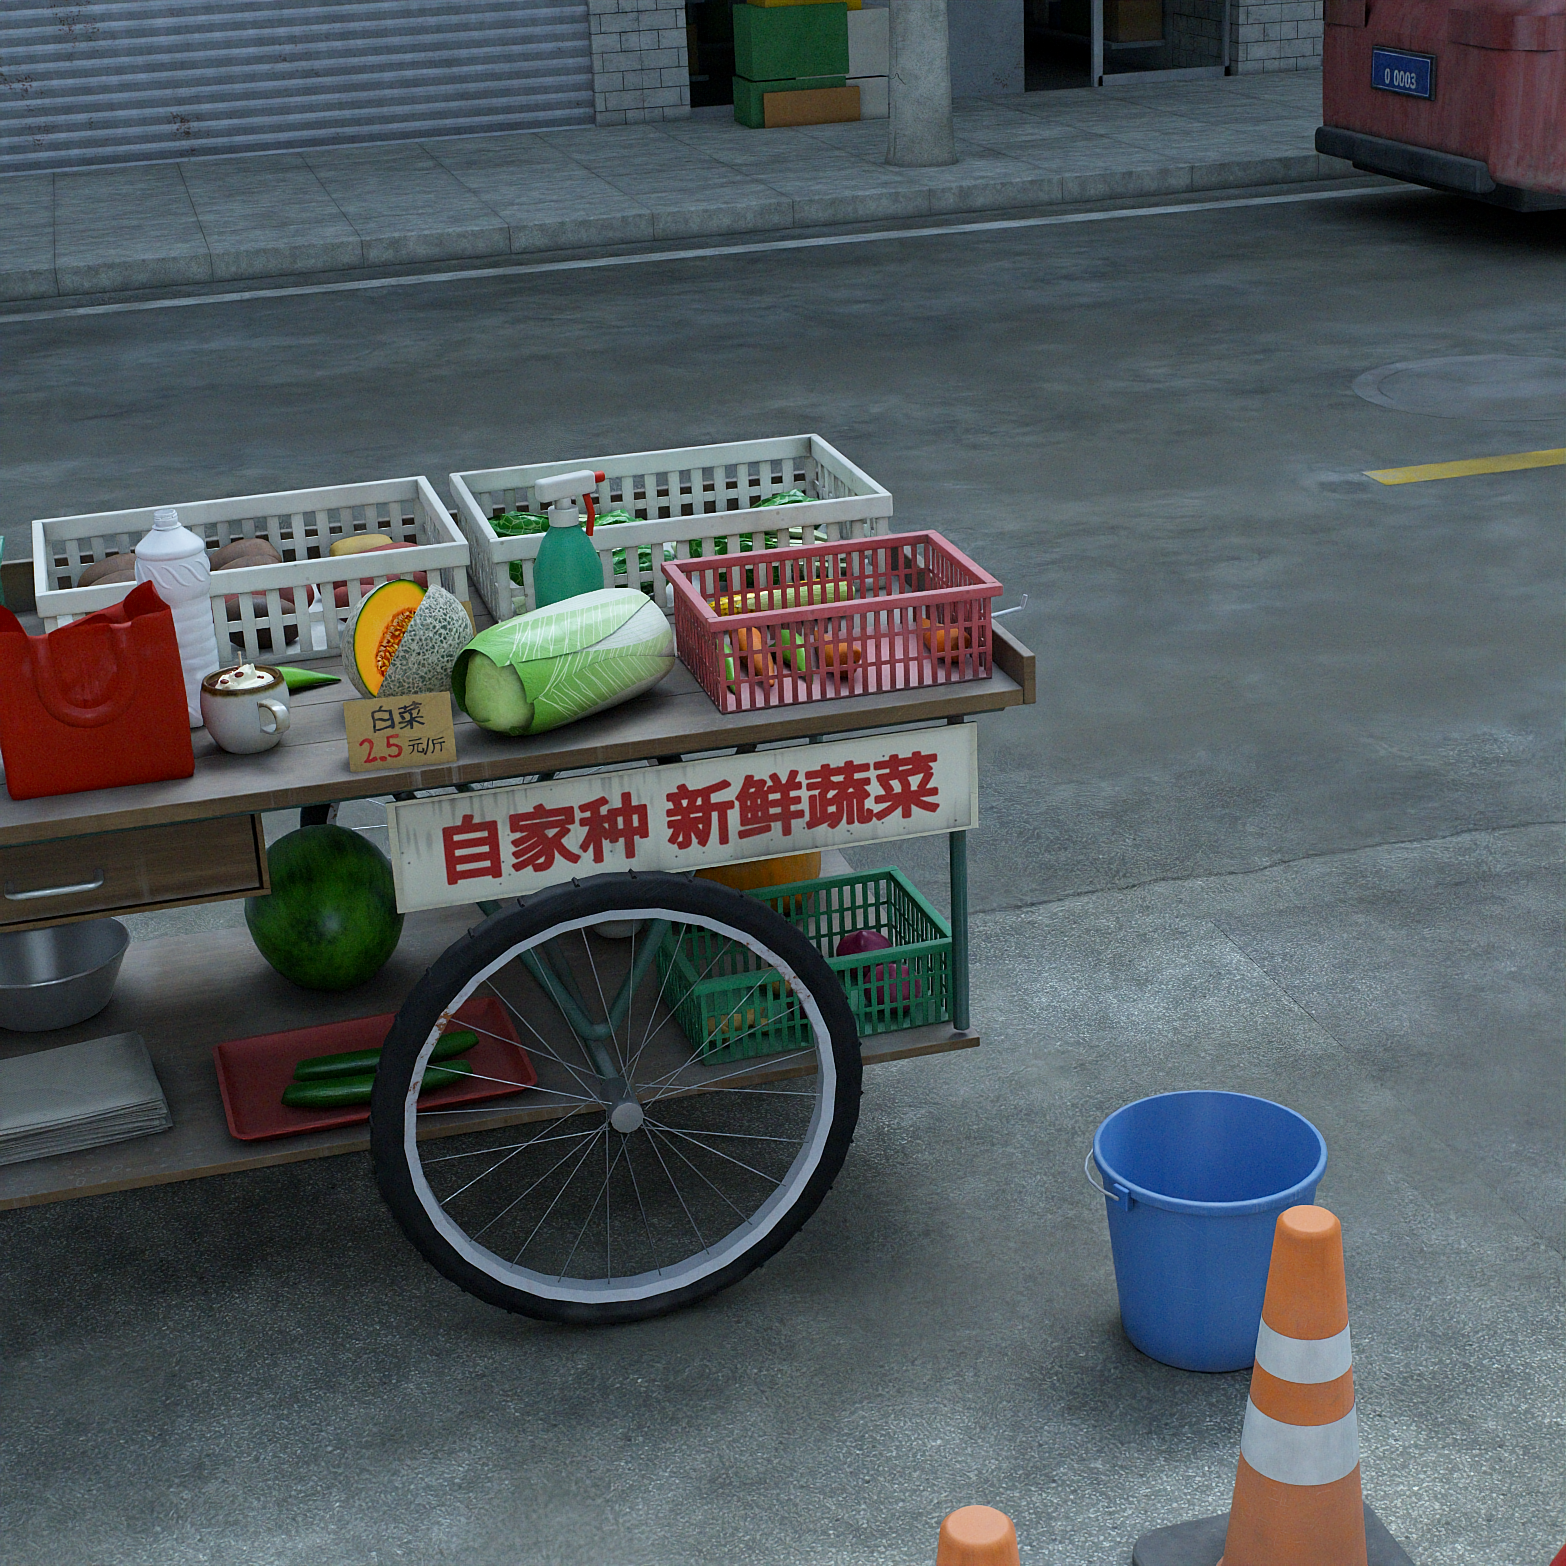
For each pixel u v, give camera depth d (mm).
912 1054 3230
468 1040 3239
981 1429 2887
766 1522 2750
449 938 3597
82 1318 3184
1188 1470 2799
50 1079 3145
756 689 3042
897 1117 3565
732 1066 3202
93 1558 2744
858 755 3054
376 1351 3088
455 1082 3169
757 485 3707
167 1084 3224
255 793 2813
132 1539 2772
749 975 3169
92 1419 2983
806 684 2992
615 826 3003
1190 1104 3084
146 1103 3089
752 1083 3183
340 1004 3416
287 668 3116
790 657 2977
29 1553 2757
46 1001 3336
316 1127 3076
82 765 2826
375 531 3565
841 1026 3035
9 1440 2951
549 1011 3369
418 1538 2752
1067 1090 3615
